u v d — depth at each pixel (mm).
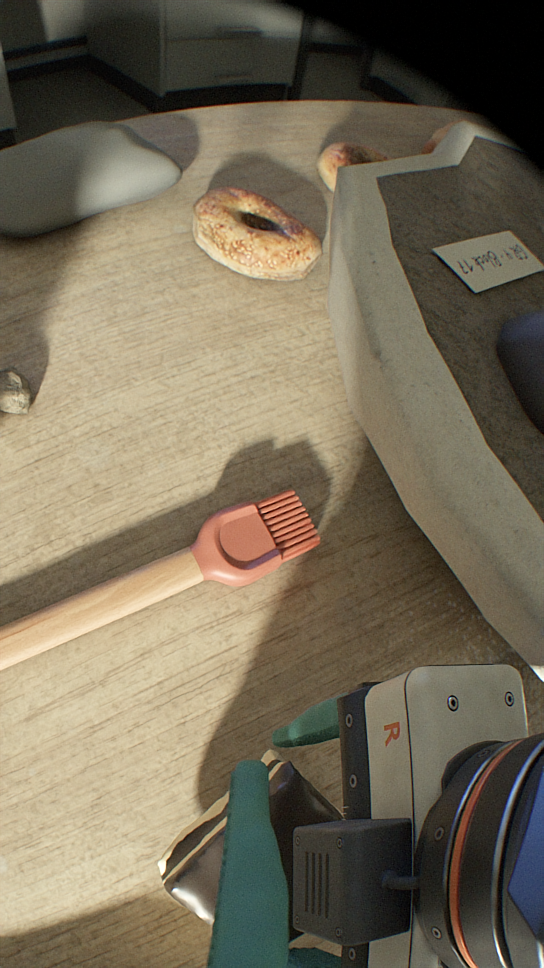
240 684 295
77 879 284
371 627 293
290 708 290
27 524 322
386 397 195
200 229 330
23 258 364
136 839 285
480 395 181
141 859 283
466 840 102
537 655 183
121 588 296
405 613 292
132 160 332
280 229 318
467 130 215
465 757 128
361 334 201
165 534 314
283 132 383
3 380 327
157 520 316
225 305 341
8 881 287
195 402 328
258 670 295
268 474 315
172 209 364
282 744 250
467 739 131
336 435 316
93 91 1517
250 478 315
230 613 302
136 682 300
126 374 335
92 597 297
